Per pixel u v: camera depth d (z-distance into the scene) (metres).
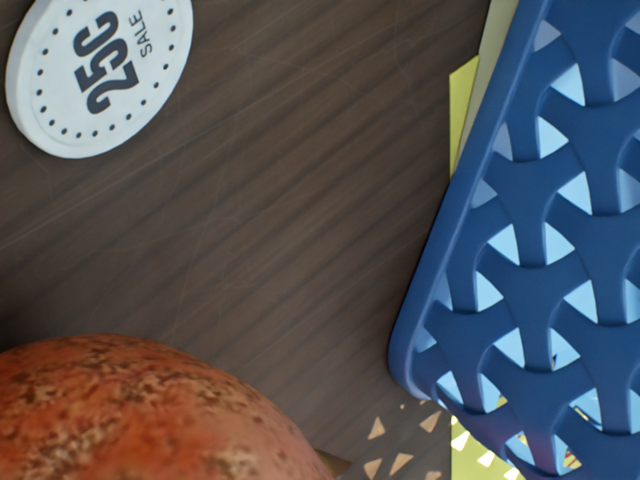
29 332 0.241
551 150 0.322
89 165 0.232
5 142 0.216
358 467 0.347
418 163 0.299
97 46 0.215
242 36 0.242
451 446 0.377
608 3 0.282
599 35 0.284
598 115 0.285
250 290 0.280
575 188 0.339
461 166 0.308
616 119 0.283
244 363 0.291
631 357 0.284
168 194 0.249
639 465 0.285
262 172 0.264
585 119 0.288
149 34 0.222
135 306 0.258
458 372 0.314
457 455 0.381
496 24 0.293
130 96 0.226
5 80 0.210
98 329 0.253
